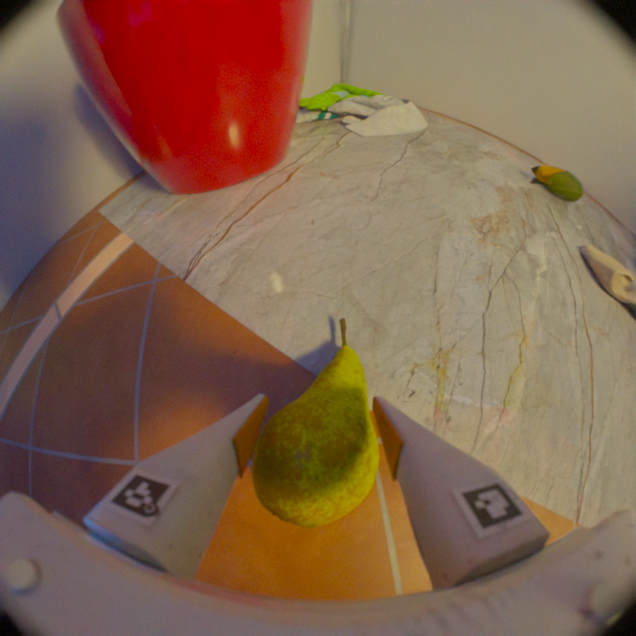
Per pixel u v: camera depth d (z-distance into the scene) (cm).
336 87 41.9
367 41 42.3
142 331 16.9
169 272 19.8
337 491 7.5
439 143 35.3
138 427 13.2
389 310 17.1
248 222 22.4
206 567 9.0
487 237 21.3
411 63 42.8
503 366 14.5
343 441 8.4
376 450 9.3
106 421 13.2
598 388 12.4
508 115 38.8
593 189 33.8
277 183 26.0
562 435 11.3
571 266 19.9
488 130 46.6
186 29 7.9
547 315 16.5
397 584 8.3
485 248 20.5
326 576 9.0
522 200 26.6
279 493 7.5
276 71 15.2
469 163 31.4
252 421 8.2
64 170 20.9
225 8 7.4
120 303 18.4
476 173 29.4
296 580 8.8
